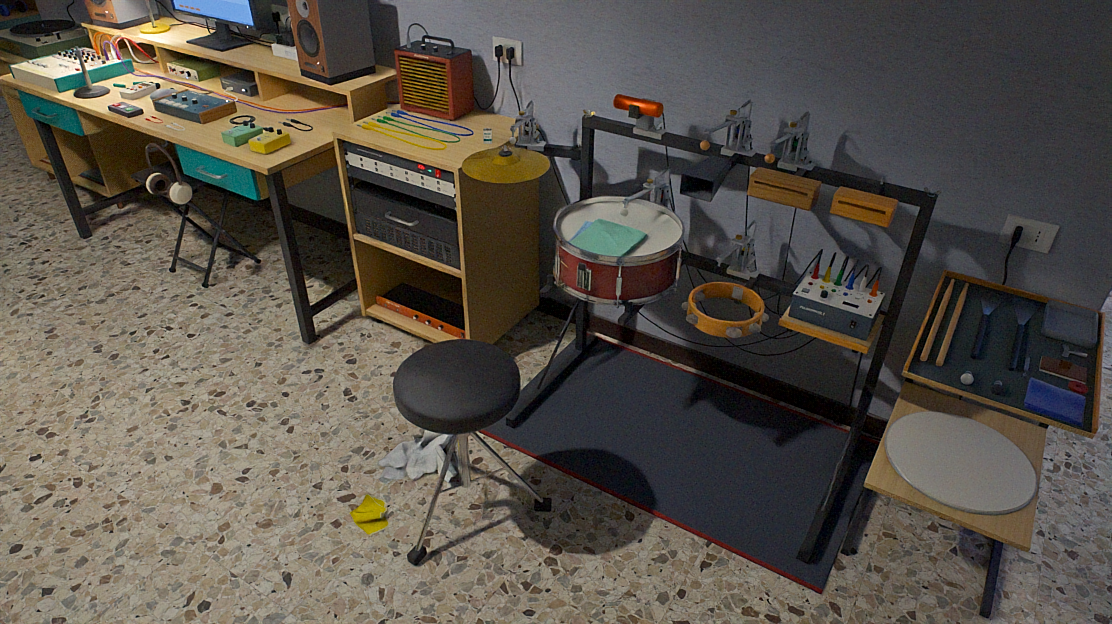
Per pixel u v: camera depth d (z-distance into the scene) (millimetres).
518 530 2134
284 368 2713
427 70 2524
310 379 2665
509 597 1957
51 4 3901
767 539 2112
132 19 3167
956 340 1790
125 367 2706
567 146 2355
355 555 2057
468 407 1813
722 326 1948
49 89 2925
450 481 2281
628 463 2344
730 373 2663
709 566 2043
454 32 2609
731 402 2585
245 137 2489
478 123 2578
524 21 2438
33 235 3483
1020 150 1859
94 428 2448
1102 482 2313
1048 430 2500
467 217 2393
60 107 2898
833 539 2115
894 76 1931
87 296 3076
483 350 1996
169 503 2197
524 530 2134
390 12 2719
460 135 2482
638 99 2090
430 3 2604
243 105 2807
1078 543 2123
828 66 2005
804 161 1998
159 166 3047
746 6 2044
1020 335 1786
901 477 1914
